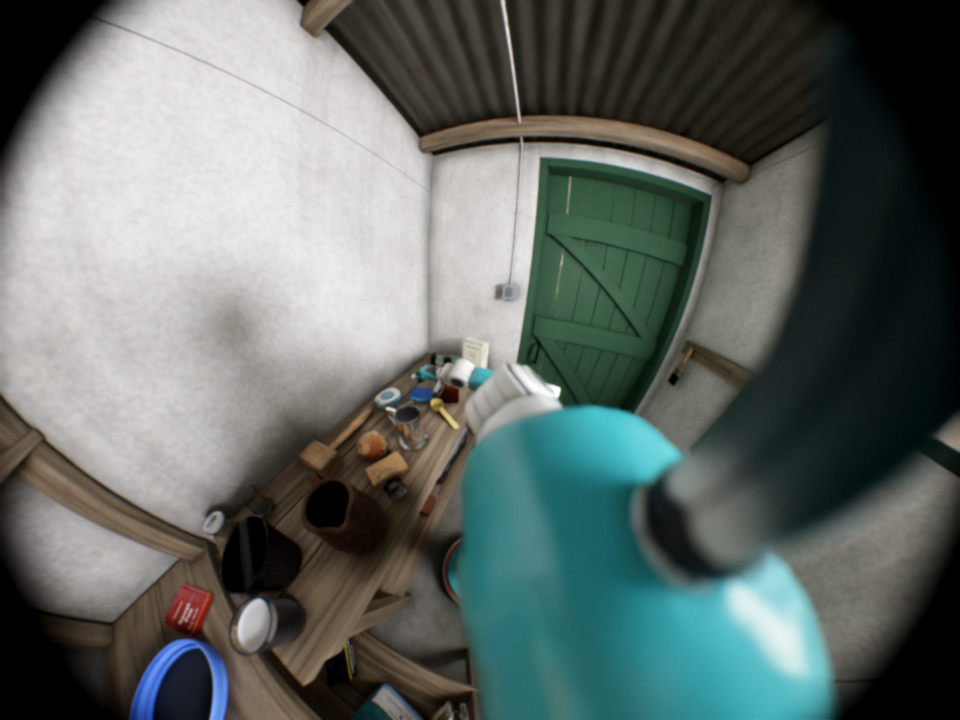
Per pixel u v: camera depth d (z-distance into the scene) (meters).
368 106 0.236
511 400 0.148
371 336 0.663
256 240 0.199
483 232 0.761
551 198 0.640
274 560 0.109
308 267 0.346
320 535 0.147
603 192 0.539
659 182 0.375
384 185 0.466
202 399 0.149
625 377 0.902
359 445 0.426
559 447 0.067
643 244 0.566
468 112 0.360
